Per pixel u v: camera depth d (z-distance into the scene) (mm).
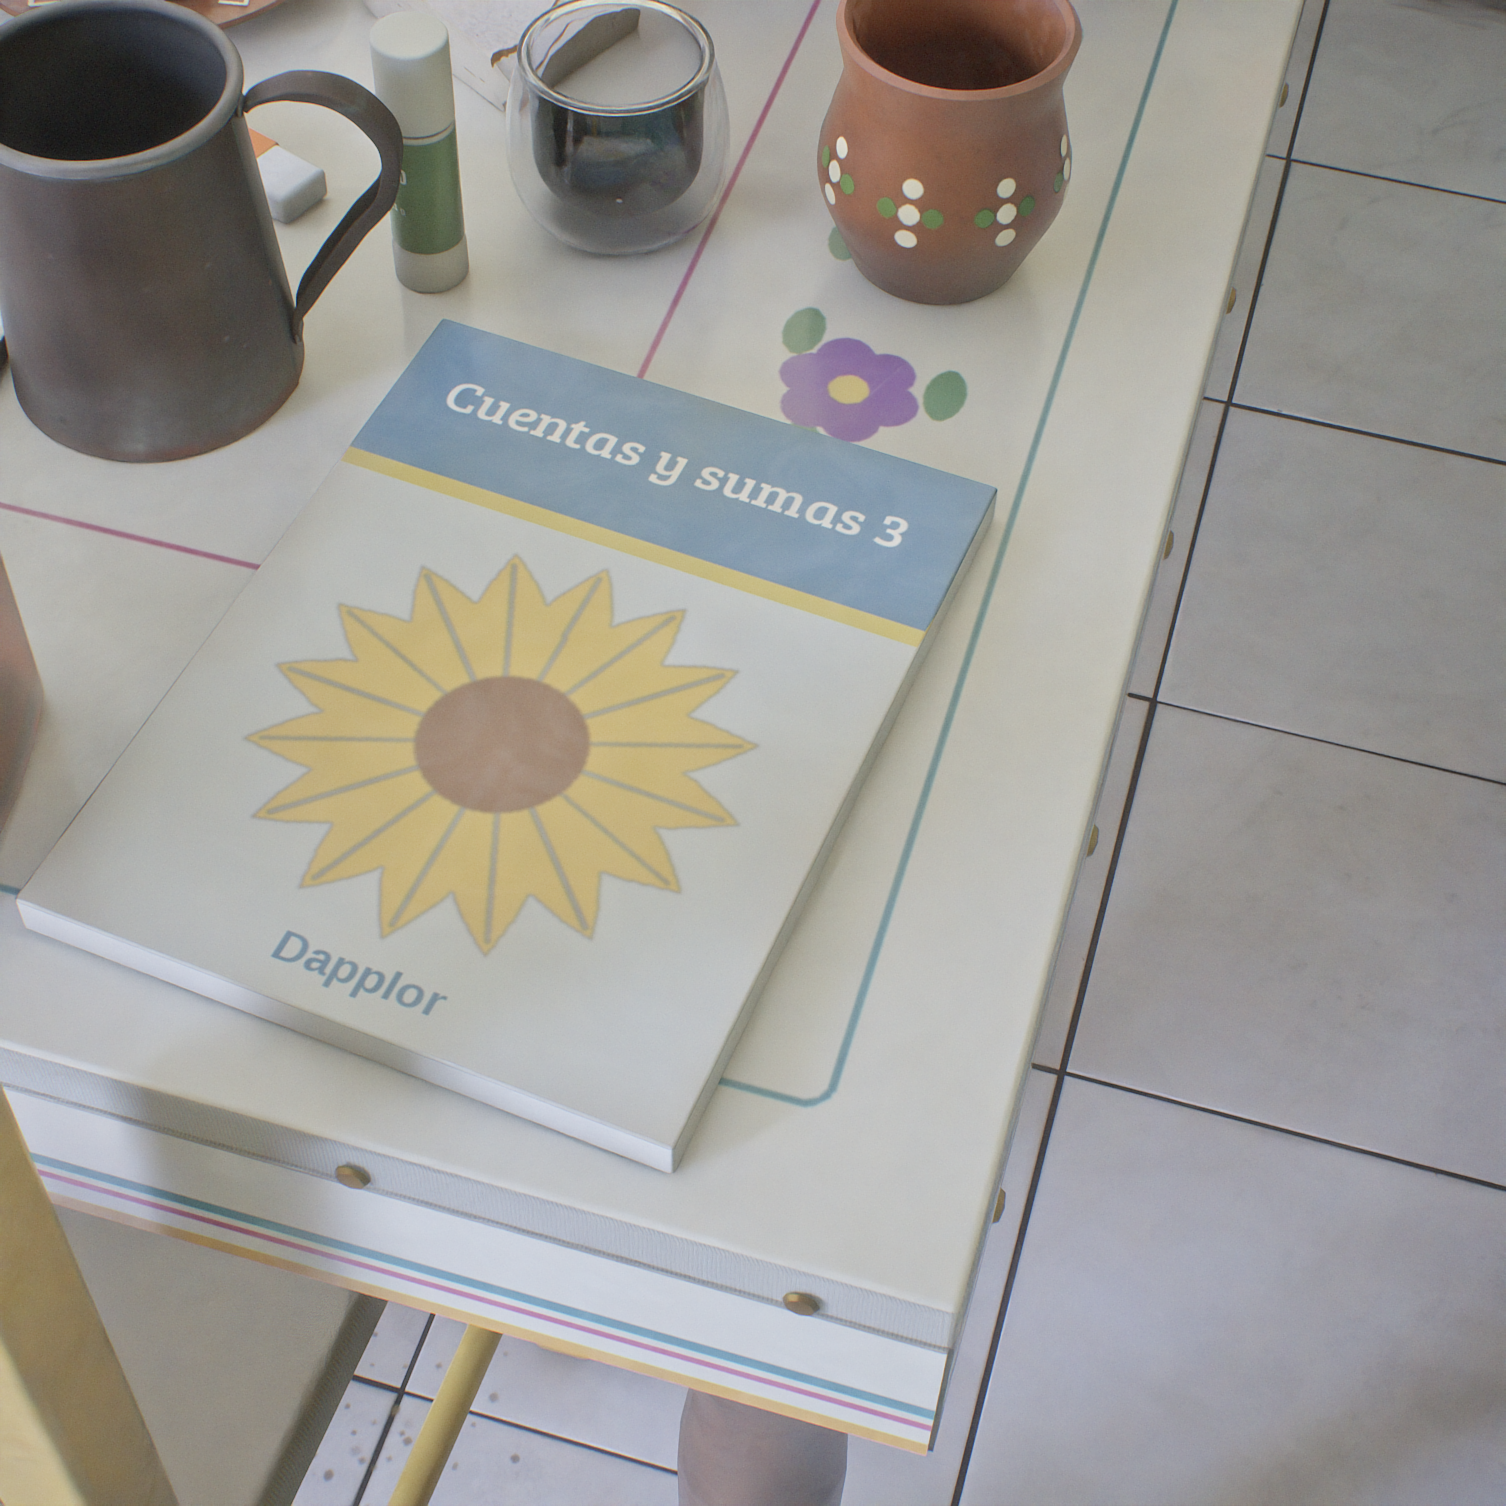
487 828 658
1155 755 1671
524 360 773
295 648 696
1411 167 2077
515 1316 665
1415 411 1890
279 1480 881
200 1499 871
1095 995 1548
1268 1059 1522
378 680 689
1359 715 1698
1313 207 2041
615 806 664
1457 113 2126
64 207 690
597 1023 621
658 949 635
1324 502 1826
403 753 673
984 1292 1419
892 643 703
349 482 737
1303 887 1605
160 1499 743
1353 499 1829
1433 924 1589
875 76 741
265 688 686
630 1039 618
